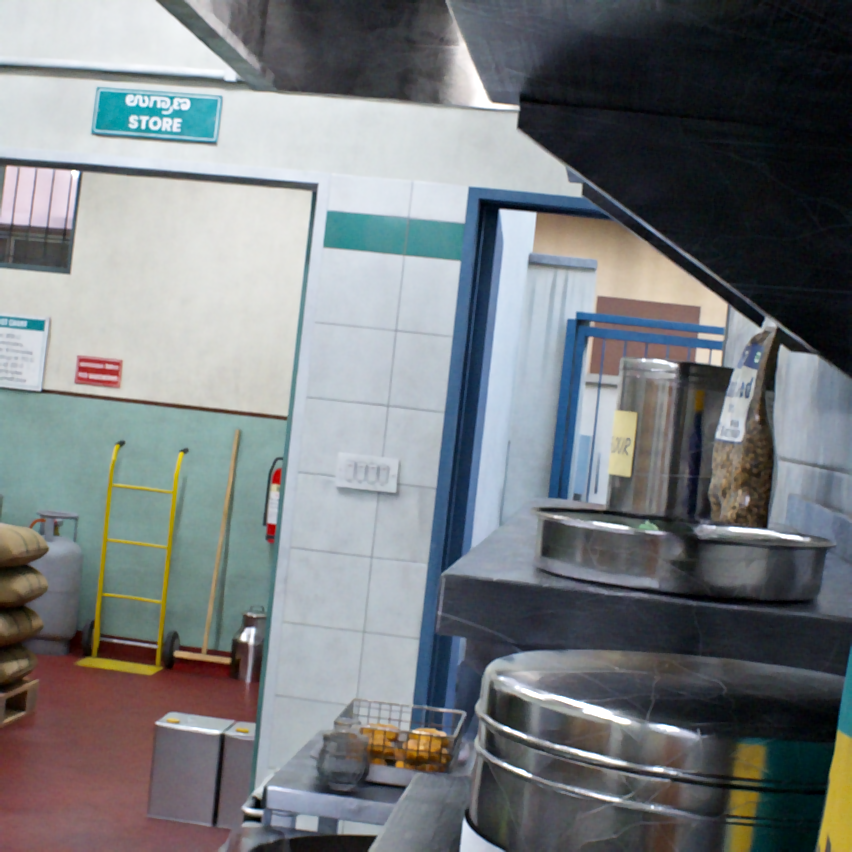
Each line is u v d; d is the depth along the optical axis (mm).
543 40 623
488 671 360
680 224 742
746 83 655
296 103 4781
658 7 551
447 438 4718
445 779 759
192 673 9205
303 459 4763
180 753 6039
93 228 9558
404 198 4739
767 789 312
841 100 663
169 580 9488
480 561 936
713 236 740
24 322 9581
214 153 4806
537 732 332
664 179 743
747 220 739
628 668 361
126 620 9514
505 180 4713
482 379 4989
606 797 319
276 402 9430
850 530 1242
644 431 1522
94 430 9545
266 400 9436
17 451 9595
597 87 701
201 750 6033
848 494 1381
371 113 4756
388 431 4737
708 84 666
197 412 9479
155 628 9495
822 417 1625
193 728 6035
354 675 4741
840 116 696
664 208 743
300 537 4762
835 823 217
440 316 4724
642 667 364
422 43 2990
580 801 323
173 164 4813
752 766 311
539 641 845
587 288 9247
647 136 744
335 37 3007
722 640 834
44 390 9581
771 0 523
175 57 4822
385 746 3066
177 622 9481
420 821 675
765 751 311
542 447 9266
